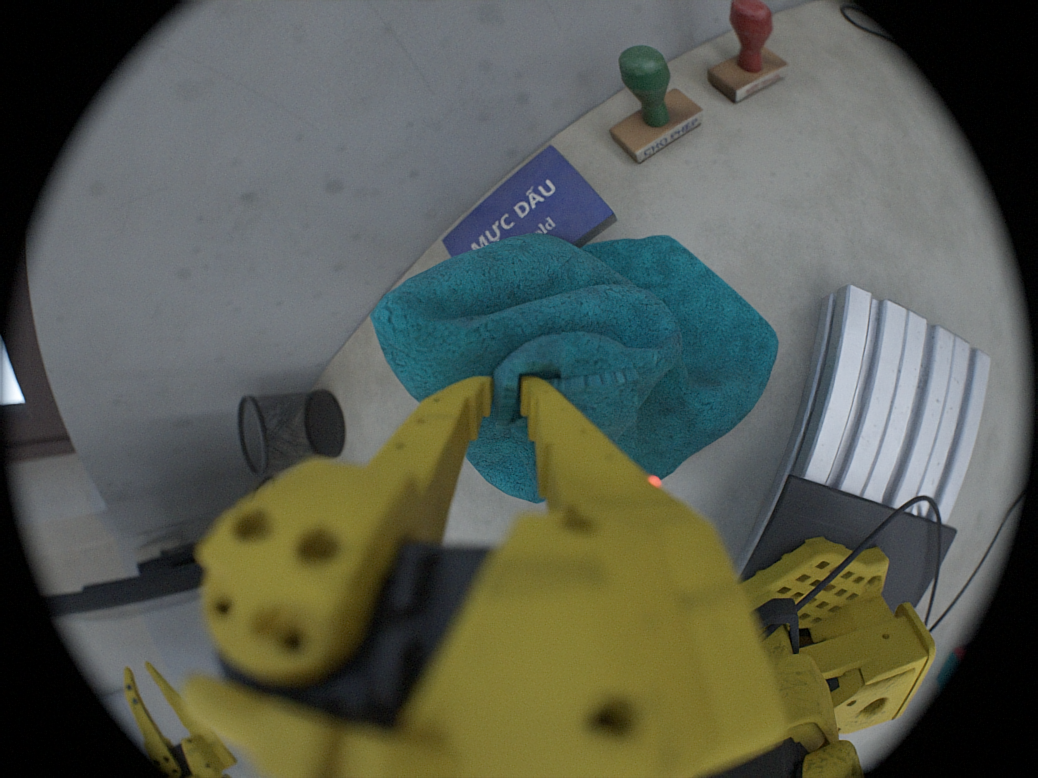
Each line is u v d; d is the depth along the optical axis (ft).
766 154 0.472
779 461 0.532
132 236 0.307
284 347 0.918
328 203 0.581
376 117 0.458
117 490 0.798
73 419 0.413
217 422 1.003
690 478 0.619
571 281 0.469
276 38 0.219
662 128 0.519
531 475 0.448
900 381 0.315
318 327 0.941
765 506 0.531
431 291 0.348
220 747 0.271
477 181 0.751
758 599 0.343
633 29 0.429
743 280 0.541
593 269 0.485
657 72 0.363
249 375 0.916
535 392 0.290
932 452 0.279
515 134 0.652
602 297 0.400
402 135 0.526
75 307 0.273
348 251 0.744
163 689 0.286
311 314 0.869
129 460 0.749
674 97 0.492
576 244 0.662
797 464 0.444
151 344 0.526
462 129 0.579
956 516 0.287
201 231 0.426
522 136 0.666
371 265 0.839
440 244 0.858
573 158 0.670
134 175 0.229
